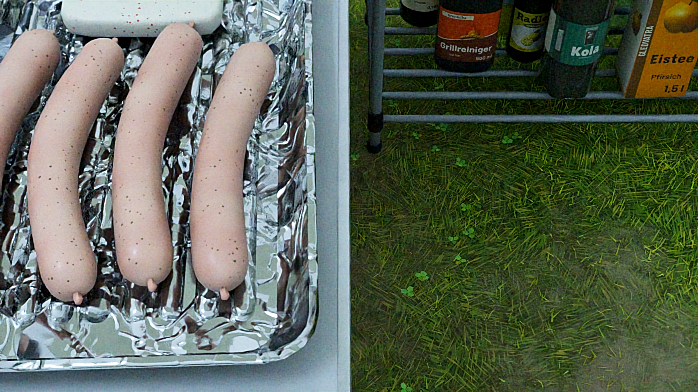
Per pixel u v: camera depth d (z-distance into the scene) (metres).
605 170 1.505
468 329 1.324
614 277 1.378
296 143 0.558
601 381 1.272
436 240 1.419
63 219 0.501
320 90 0.605
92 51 0.581
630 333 1.319
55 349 0.487
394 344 1.309
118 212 0.508
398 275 1.380
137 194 0.511
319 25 0.644
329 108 0.595
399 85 1.624
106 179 0.555
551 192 1.472
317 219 0.541
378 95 1.438
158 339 0.491
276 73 0.614
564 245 1.414
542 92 1.512
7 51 0.627
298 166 0.544
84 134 0.554
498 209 1.456
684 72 1.469
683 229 1.432
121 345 0.489
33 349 0.487
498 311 1.342
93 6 0.624
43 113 0.551
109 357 0.484
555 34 1.422
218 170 0.522
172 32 0.591
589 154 1.526
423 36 1.702
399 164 1.513
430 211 1.454
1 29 0.641
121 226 0.500
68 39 0.634
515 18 1.501
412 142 1.530
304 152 0.541
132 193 0.511
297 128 0.564
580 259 1.398
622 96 1.512
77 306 0.504
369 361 1.292
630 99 1.603
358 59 1.664
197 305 0.500
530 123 1.568
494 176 1.497
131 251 0.489
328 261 0.522
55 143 0.534
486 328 1.325
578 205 1.461
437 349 1.304
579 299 1.354
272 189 0.553
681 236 1.424
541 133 1.554
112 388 0.474
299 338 0.462
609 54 1.578
